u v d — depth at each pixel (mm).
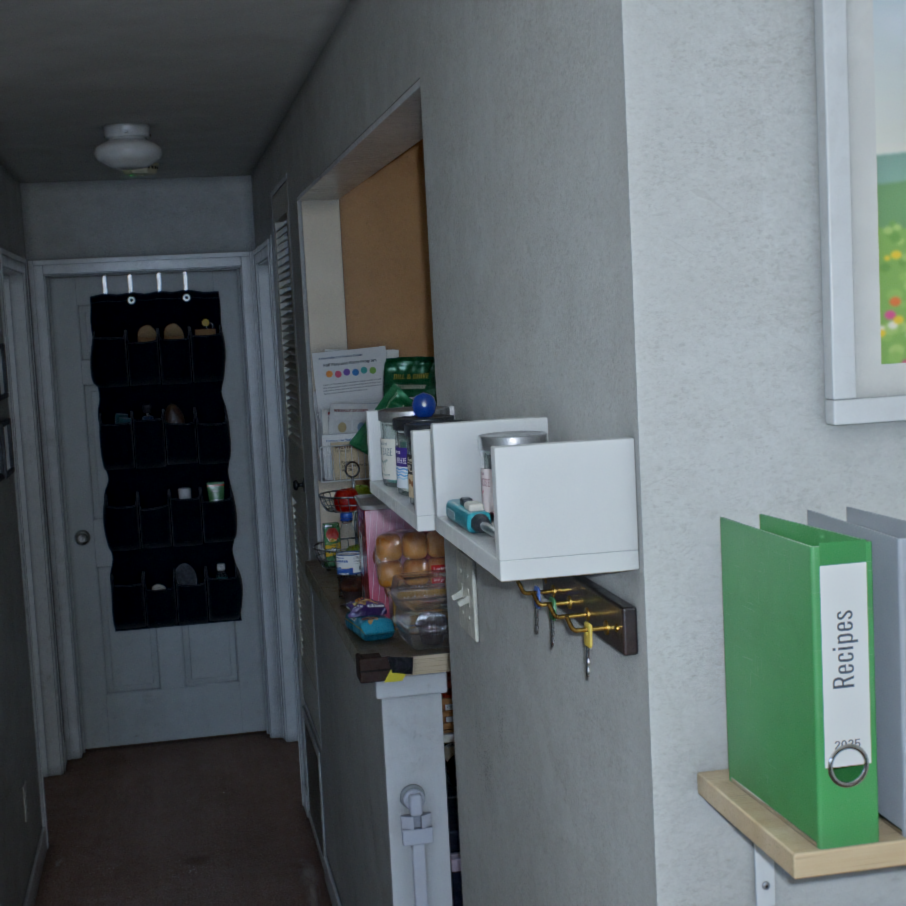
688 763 1308
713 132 1264
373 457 2080
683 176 1262
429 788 3135
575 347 1453
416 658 3075
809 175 1284
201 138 4893
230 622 6468
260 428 6318
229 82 3771
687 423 1281
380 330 4330
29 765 4944
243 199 6233
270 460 6257
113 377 6187
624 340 1295
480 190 1831
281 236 5107
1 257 5016
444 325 2129
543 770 1710
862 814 1116
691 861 1316
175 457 6267
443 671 3088
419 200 4320
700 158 1264
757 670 1203
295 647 5338
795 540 1209
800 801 1138
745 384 1288
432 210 2161
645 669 1301
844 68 1258
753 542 1193
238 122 4543
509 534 1271
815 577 1091
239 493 6418
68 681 6251
